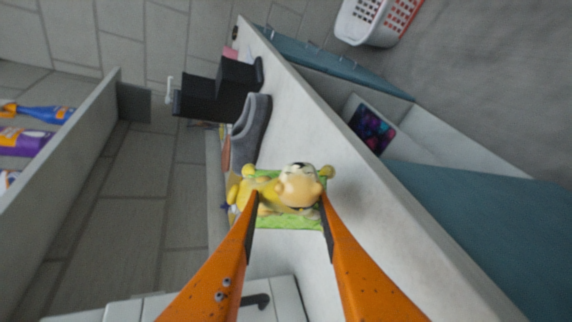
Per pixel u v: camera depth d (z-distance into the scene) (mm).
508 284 196
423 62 1135
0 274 436
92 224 691
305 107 394
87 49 1234
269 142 541
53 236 616
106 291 576
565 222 388
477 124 901
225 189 975
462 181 366
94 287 574
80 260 608
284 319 311
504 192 400
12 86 1037
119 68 1040
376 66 1419
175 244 733
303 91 408
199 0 1238
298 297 342
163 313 82
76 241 641
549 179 712
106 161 893
